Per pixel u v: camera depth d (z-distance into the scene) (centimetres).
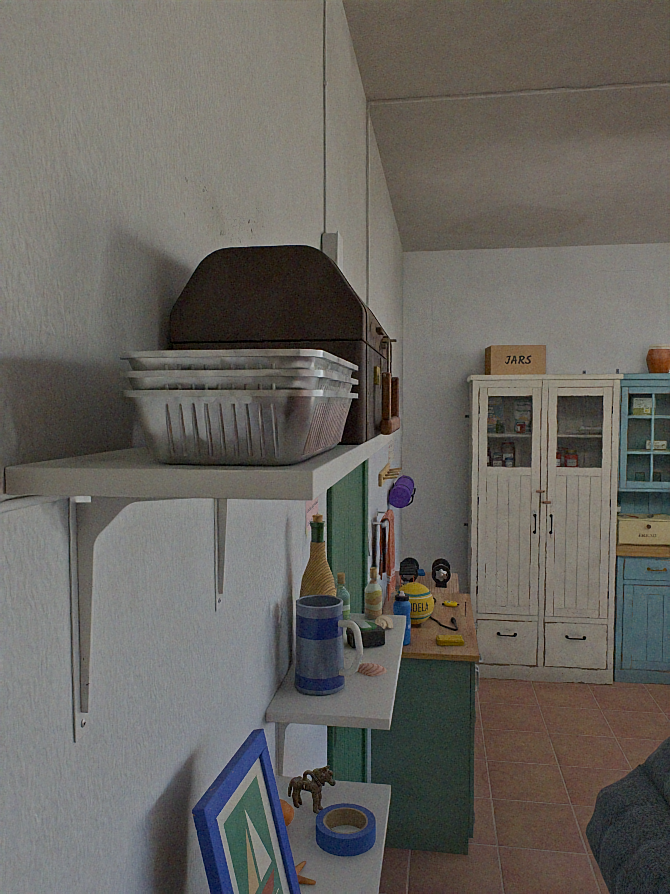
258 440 43.8
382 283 335.3
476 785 342.5
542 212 410.8
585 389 454.5
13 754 46.2
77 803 54.5
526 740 388.0
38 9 48.4
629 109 266.5
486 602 472.8
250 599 104.2
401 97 255.6
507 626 471.1
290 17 128.5
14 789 46.4
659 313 493.5
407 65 231.4
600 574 459.9
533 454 461.8
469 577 491.6
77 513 53.6
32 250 48.0
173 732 74.2
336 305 66.4
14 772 46.4
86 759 55.9
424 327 518.6
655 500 499.2
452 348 516.5
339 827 102.7
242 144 98.2
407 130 286.6
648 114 271.1
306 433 44.5
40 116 48.8
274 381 42.8
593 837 128.9
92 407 56.4
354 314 66.2
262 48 108.7
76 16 53.5
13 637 46.1
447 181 352.9
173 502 73.7
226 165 91.0
